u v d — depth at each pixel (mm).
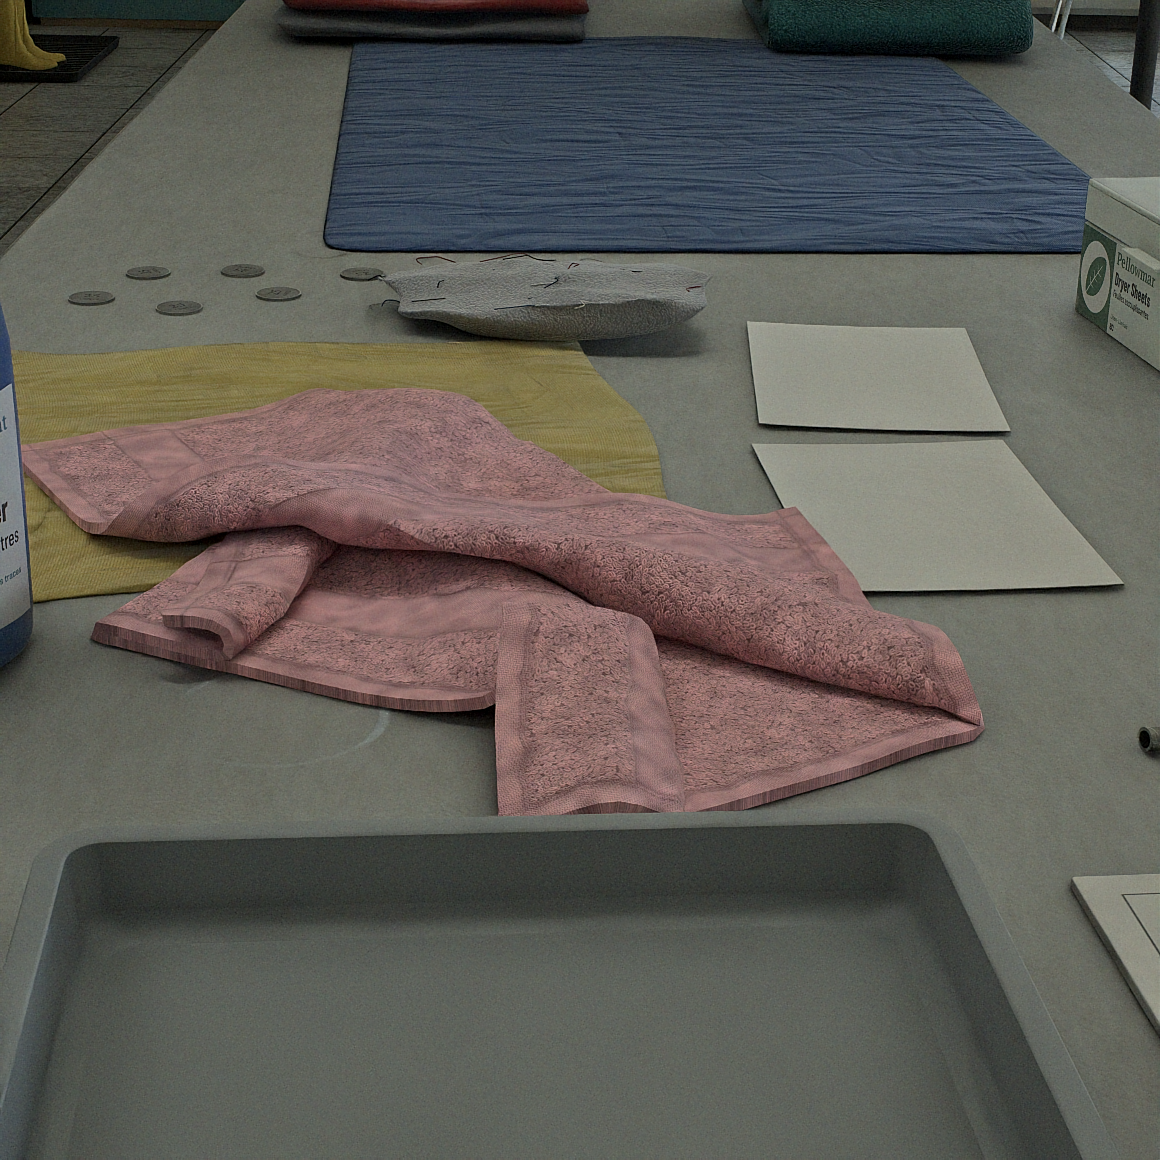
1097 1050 543
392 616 763
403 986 556
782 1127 505
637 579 740
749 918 587
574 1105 512
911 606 795
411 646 738
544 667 688
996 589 806
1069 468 934
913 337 1102
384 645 743
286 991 553
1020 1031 500
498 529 755
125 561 816
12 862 616
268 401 994
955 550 841
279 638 748
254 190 1381
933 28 1847
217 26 7306
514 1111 509
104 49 6716
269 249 1247
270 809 647
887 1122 508
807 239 1280
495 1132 502
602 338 1071
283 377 1026
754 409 999
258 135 1536
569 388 1017
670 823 583
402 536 769
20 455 720
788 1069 526
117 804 648
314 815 644
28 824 636
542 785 638
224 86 1704
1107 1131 513
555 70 1774
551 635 696
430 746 686
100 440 927
